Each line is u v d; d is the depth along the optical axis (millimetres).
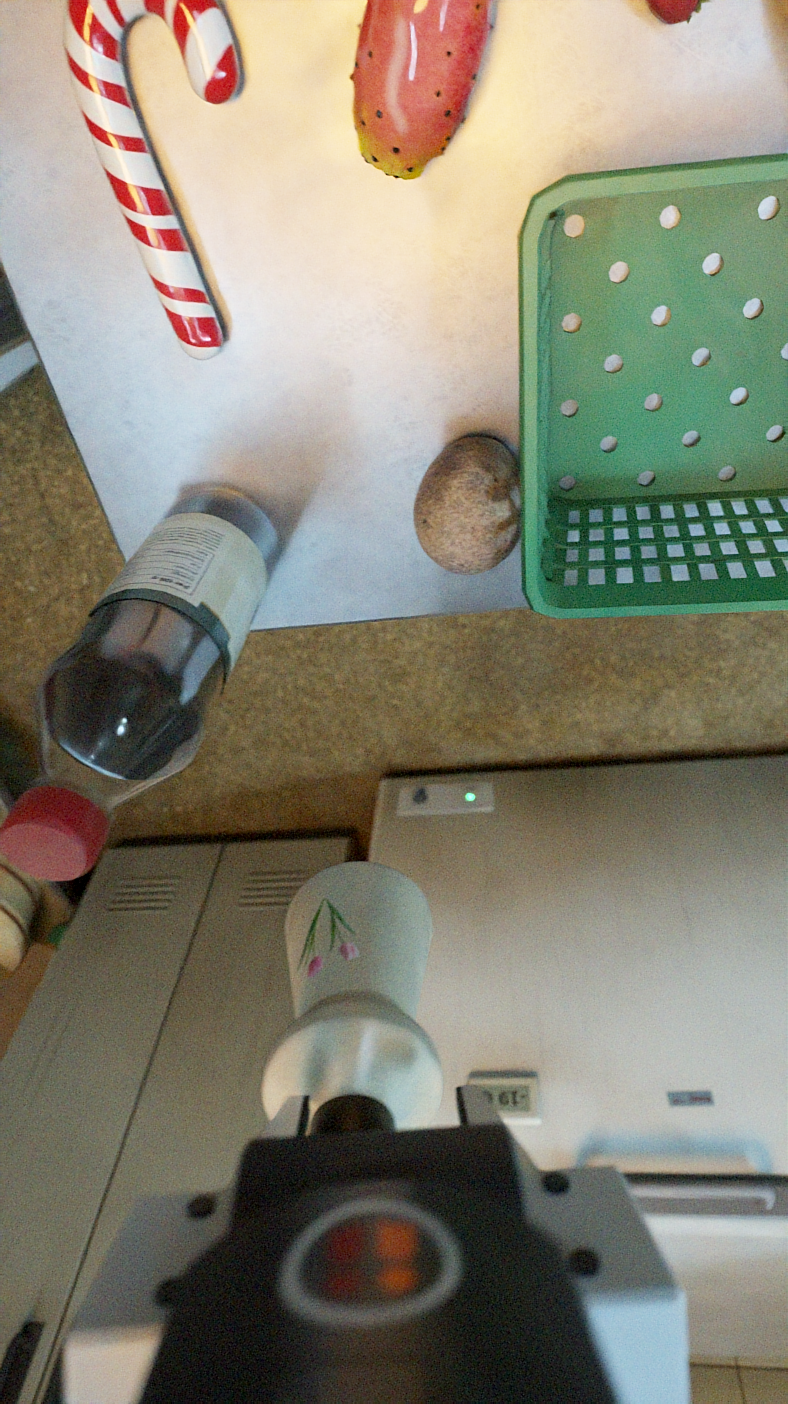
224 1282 105
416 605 492
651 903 1289
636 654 1439
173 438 434
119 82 326
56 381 419
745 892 1280
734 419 404
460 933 1296
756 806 1419
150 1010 1438
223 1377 87
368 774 1676
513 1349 90
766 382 392
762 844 1351
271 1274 102
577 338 385
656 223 353
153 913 1618
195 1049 1364
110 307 394
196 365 409
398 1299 94
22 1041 1425
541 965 1228
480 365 400
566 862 1380
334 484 445
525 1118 1040
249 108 340
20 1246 1156
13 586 1436
